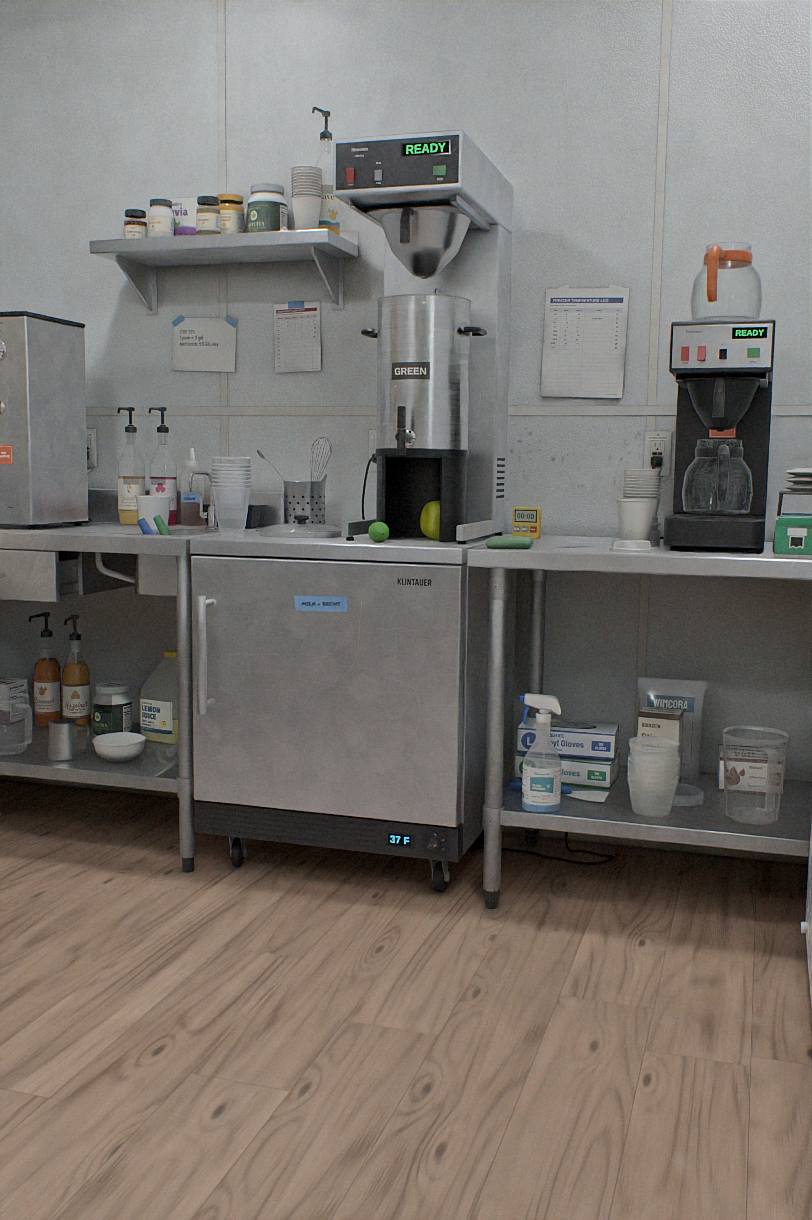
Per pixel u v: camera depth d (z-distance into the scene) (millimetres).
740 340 2446
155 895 2753
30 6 3395
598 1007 2209
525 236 3055
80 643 3598
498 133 3044
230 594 2743
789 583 2962
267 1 3185
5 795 3561
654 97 2921
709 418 2574
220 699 2784
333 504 3300
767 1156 1736
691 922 2632
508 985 2298
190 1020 2136
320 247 3042
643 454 3031
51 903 2694
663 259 2960
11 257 3511
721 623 3024
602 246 3000
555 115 2997
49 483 3096
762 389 2696
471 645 2689
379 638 2646
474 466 2948
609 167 2972
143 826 3275
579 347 3042
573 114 2983
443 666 2609
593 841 3188
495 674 2617
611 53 2939
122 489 3331
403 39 3088
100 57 3349
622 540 2567
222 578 2745
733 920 2647
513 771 3236
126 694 3300
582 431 3071
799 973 2371
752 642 3006
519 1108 1857
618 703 3127
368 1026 2122
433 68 3074
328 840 2757
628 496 2825
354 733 2692
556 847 3141
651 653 3086
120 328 3432
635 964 2404
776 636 2987
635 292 2990
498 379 2929
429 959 2415
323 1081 1931
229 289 3316
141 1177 1664
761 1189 1656
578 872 2948
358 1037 2081
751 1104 1878
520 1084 1929
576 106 2979
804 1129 1808
